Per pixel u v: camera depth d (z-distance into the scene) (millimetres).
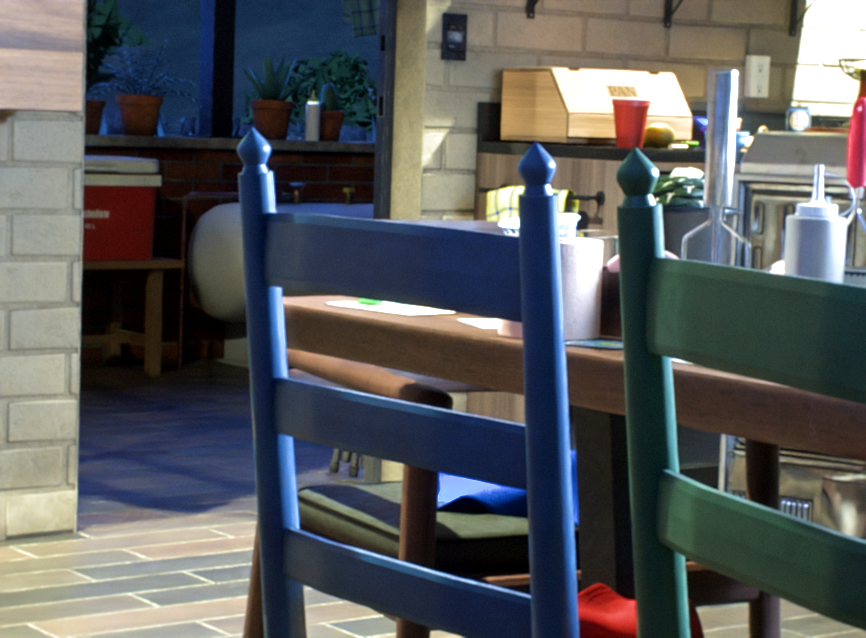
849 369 1204
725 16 6104
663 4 5965
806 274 2250
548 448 1620
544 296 1602
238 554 4867
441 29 5528
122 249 7883
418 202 5547
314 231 1787
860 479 4732
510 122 5576
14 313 4904
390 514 2885
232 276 8102
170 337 8525
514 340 2227
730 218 2830
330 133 8894
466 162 5616
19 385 4929
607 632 1889
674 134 5365
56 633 4097
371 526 2855
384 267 1717
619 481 2333
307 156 8820
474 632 1701
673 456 1471
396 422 1734
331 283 1772
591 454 2349
